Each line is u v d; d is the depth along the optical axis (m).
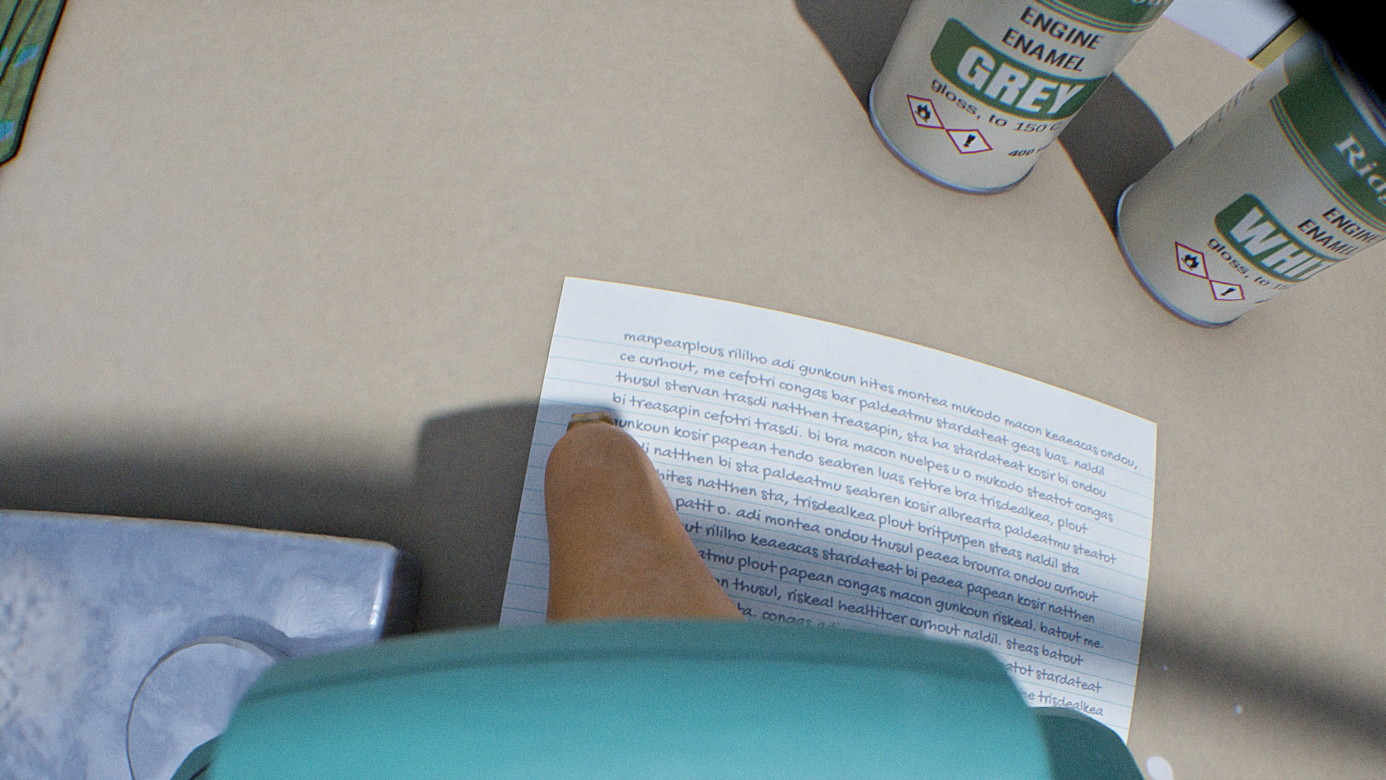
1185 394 0.275
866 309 0.276
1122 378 0.276
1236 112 0.172
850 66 0.265
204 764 0.186
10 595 0.256
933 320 0.276
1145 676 0.287
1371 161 0.131
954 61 0.200
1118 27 0.151
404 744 0.065
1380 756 0.287
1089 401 0.276
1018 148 0.232
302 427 0.284
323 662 0.074
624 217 0.274
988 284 0.274
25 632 0.257
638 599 0.234
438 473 0.285
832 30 0.263
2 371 0.282
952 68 0.204
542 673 0.066
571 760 0.063
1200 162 0.201
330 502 0.286
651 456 0.283
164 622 0.256
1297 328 0.269
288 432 0.284
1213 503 0.279
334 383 0.282
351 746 0.065
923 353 0.277
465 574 0.288
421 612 0.290
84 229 0.275
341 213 0.275
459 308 0.279
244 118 0.270
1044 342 0.275
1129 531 0.281
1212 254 0.224
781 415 0.280
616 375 0.280
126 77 0.267
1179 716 0.288
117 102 0.268
